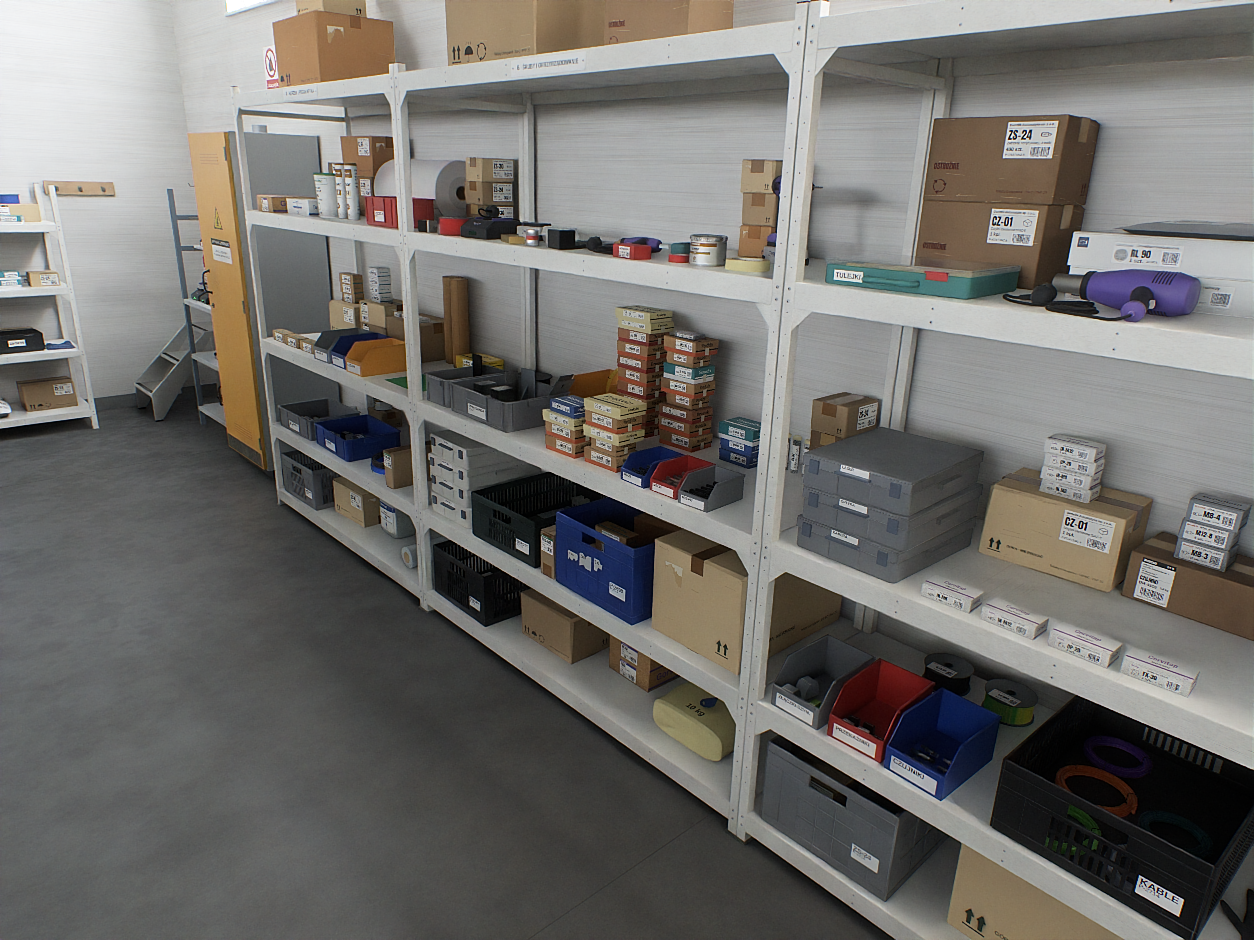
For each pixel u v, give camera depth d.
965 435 2.316
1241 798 1.950
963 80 2.133
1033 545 1.997
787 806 2.278
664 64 2.059
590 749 2.791
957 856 2.261
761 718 2.264
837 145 2.425
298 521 4.522
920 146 2.196
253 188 4.612
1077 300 1.726
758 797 2.452
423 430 3.380
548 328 3.591
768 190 2.391
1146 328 1.412
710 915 2.176
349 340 3.930
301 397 5.092
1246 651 1.682
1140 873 1.617
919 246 2.066
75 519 4.460
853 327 2.505
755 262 2.085
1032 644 1.681
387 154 3.992
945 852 2.273
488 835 2.415
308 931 2.096
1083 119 1.827
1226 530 1.754
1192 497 1.798
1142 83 1.857
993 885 1.938
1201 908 1.547
